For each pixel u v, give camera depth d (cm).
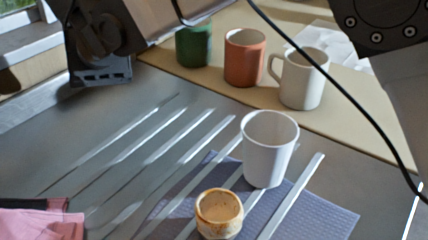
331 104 69.6
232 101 69.8
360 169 56.3
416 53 22.1
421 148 26.2
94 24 35.6
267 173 50.1
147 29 33.2
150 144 59.9
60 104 68.1
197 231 47.0
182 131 62.4
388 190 53.1
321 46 88.4
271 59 69.3
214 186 53.0
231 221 42.1
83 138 60.7
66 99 69.3
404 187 53.6
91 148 58.9
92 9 38.2
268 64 70.1
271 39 91.0
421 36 20.3
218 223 41.9
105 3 34.3
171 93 71.3
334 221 48.6
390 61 23.2
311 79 63.2
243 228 47.5
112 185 52.8
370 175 55.3
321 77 63.7
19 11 64.9
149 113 66.1
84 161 56.4
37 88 63.5
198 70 78.6
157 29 32.8
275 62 81.9
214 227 42.0
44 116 65.2
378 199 51.7
